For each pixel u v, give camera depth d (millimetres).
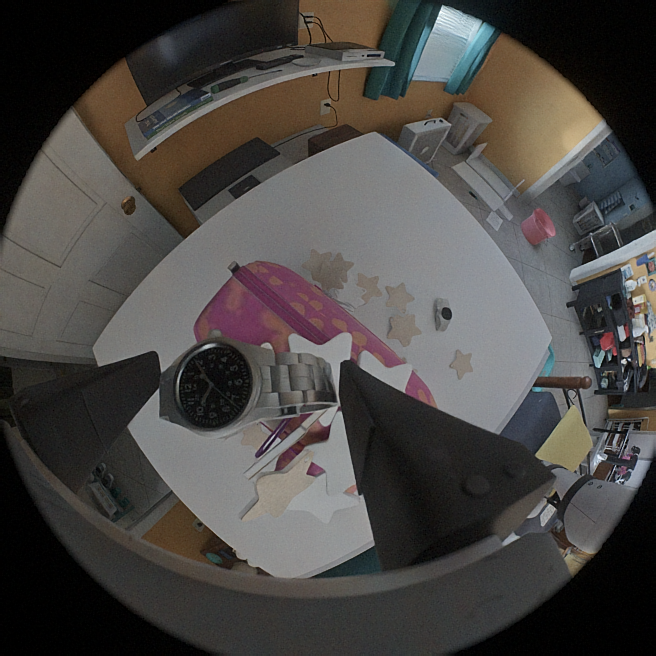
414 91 1017
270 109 746
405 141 1267
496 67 584
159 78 195
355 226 594
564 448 658
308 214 590
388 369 205
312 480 181
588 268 1403
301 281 261
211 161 831
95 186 369
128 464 1227
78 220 395
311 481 181
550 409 841
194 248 560
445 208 626
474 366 569
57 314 521
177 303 539
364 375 78
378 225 599
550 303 1651
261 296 213
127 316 522
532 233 1594
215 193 736
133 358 74
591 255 1893
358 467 55
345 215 597
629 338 900
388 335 552
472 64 619
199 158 763
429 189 632
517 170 1527
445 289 589
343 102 927
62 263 430
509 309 599
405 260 591
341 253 581
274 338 204
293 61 343
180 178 782
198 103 298
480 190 1724
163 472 475
